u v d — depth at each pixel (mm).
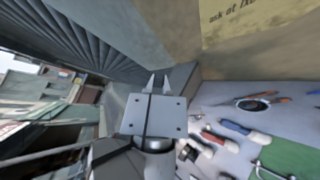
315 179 177
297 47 156
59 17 354
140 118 91
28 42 1071
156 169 62
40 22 444
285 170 203
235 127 265
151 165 63
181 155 346
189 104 473
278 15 120
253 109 258
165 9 156
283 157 211
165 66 433
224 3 124
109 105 5127
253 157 244
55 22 409
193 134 389
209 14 143
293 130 214
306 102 215
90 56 872
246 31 154
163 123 90
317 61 172
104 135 3206
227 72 317
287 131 220
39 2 303
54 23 417
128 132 85
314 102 207
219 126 329
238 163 261
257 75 281
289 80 259
